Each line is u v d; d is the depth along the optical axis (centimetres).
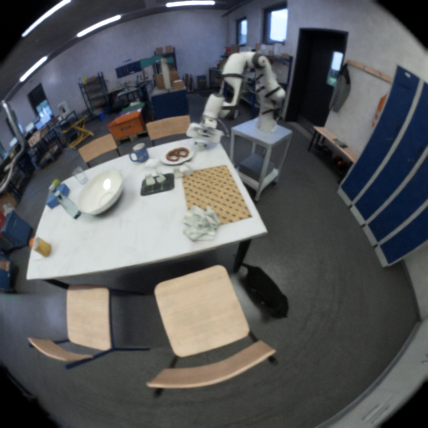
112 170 69.3
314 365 69.5
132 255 52.8
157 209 64.8
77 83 281.1
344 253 122.9
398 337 53.4
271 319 97.4
